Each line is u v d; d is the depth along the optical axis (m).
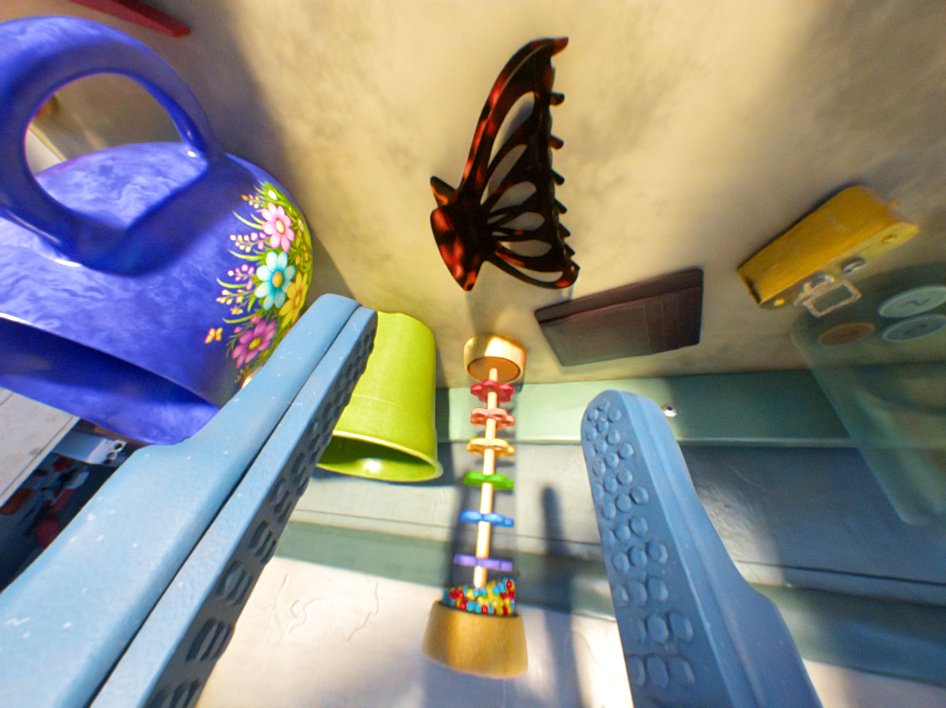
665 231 0.160
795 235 0.146
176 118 0.110
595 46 0.107
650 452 0.055
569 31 0.105
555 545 0.240
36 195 0.074
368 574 0.272
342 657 0.244
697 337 0.218
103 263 0.092
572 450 0.277
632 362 0.261
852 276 0.169
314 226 0.184
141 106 0.141
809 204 0.141
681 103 0.117
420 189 0.157
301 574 0.294
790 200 0.140
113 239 0.094
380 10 0.106
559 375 0.293
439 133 0.135
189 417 0.150
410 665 0.227
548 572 0.226
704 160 0.131
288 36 0.115
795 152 0.125
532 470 0.279
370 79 0.122
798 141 0.122
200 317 0.108
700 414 0.244
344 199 0.167
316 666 0.246
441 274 0.204
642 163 0.135
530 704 0.196
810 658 0.168
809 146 0.123
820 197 0.138
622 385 0.279
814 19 0.096
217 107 0.137
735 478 0.227
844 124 0.116
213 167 0.124
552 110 0.123
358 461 0.253
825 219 0.136
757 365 0.244
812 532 0.199
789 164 0.129
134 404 0.150
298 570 0.297
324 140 0.143
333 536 0.298
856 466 0.210
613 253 0.175
